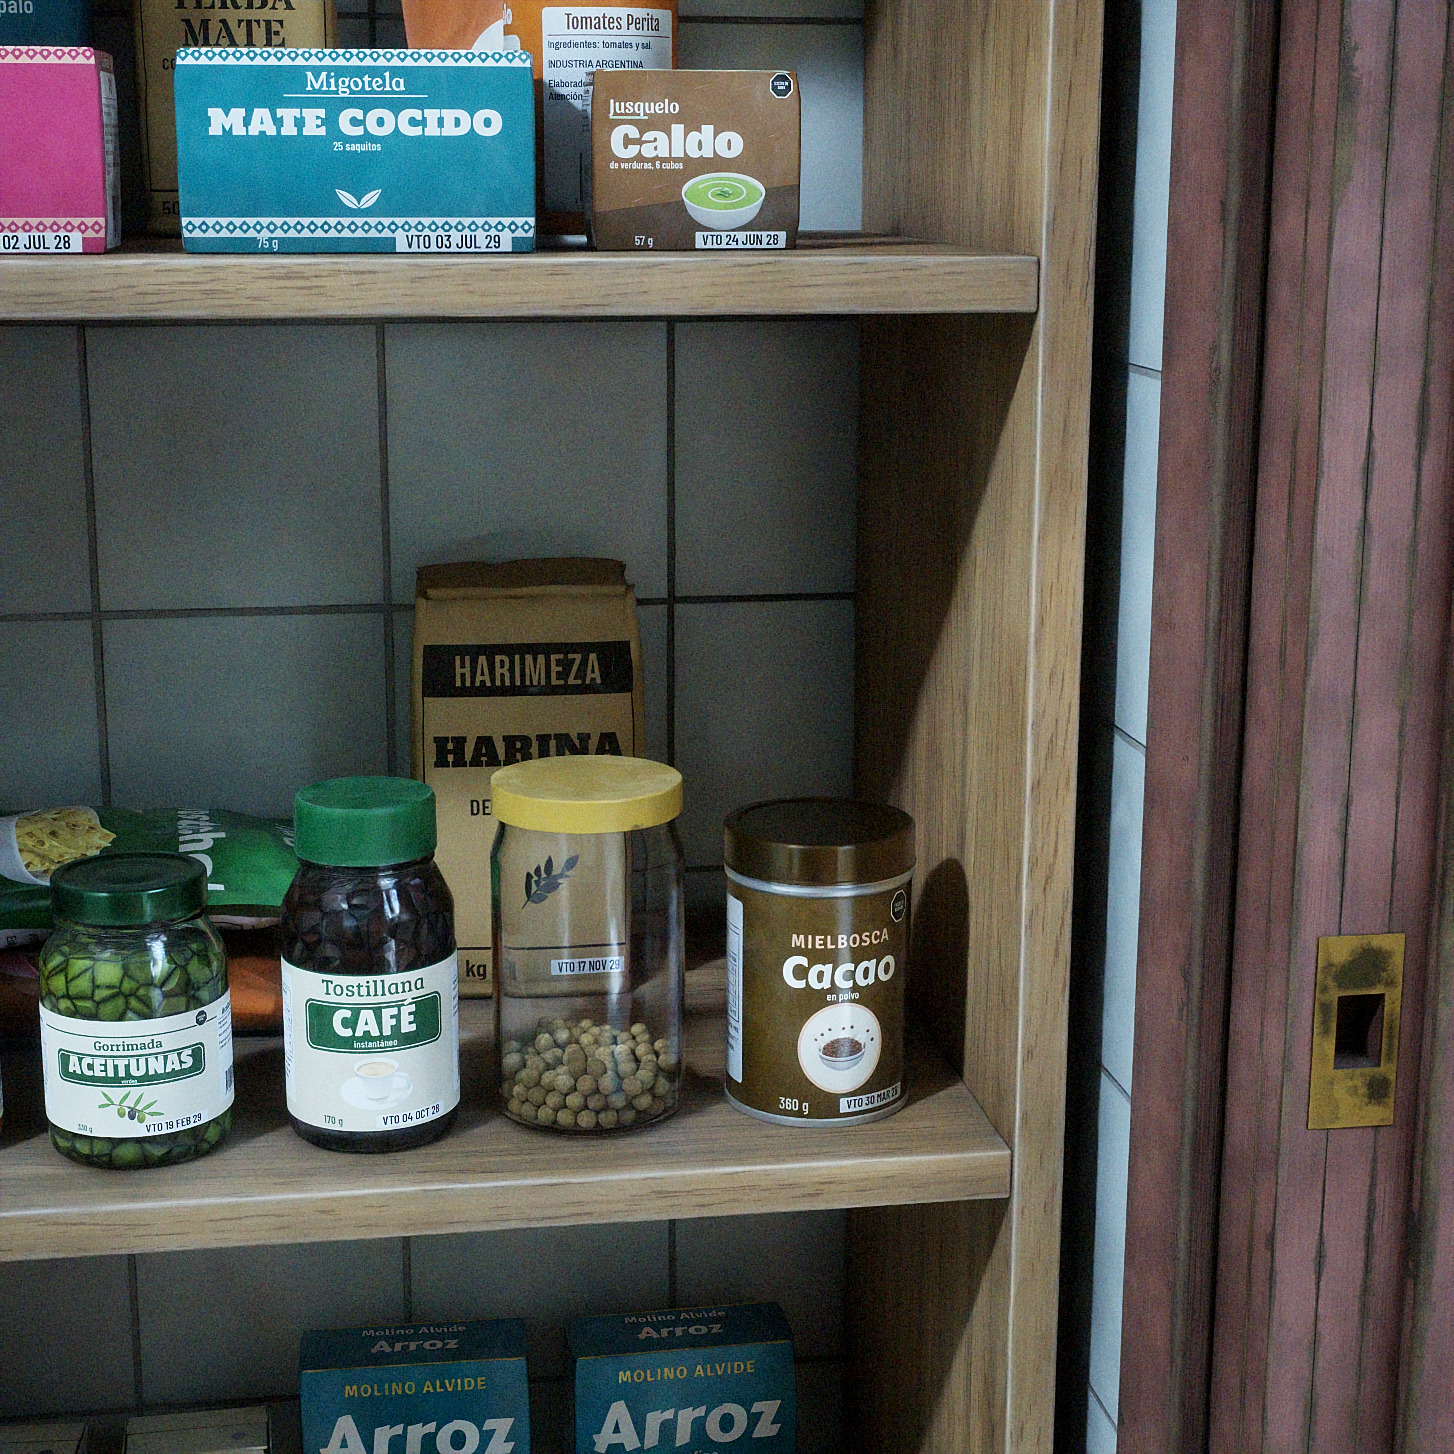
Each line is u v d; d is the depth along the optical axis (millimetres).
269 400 1273
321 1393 1286
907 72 1182
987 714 1076
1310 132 831
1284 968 879
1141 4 972
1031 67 977
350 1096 1041
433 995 1047
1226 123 863
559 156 1035
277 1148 1058
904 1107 1105
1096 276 1040
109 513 1273
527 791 1046
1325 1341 910
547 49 1027
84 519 1271
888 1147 1061
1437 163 817
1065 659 1008
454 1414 1298
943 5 1111
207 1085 1040
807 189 1292
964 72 1078
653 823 1045
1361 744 859
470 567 1238
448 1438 1300
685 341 1300
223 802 1315
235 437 1274
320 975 1033
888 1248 1311
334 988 1032
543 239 1046
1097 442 1046
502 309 945
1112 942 1049
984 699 1080
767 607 1339
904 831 1075
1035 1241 1065
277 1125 1083
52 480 1264
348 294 934
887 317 1241
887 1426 1328
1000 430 1040
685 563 1326
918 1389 1252
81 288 919
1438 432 838
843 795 1369
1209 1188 948
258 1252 1374
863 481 1310
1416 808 868
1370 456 836
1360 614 848
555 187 1038
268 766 1315
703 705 1345
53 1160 1044
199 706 1302
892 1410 1314
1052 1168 1059
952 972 1153
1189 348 908
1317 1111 887
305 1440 1290
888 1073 1091
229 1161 1044
